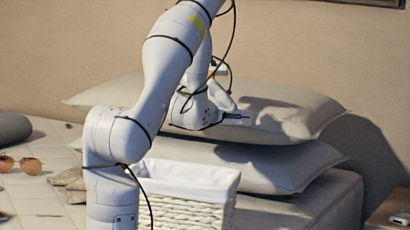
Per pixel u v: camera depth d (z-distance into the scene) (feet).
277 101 6.953
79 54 9.363
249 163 6.904
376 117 8.048
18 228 6.011
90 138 4.657
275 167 6.850
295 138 6.629
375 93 8.013
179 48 4.902
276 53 8.374
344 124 8.196
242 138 6.850
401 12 7.777
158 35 4.918
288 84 8.375
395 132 7.992
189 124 5.698
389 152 8.050
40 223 6.139
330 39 8.114
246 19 8.449
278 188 6.737
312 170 7.177
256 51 8.461
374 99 8.027
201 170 6.156
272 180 6.770
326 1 8.067
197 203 5.724
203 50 5.535
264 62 8.445
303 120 6.739
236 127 6.809
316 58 8.206
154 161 6.220
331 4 8.051
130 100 7.168
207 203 5.710
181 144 7.236
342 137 8.227
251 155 6.973
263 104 6.868
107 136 4.598
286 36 8.300
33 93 9.721
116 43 9.137
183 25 4.968
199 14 5.040
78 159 7.862
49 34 9.490
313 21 8.156
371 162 8.143
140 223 5.872
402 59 7.847
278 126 6.687
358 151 8.181
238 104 6.875
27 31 9.613
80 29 9.303
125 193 4.696
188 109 5.671
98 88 7.383
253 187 6.870
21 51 9.696
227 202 5.682
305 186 6.796
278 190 6.753
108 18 9.128
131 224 4.768
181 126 5.765
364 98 8.067
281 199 7.030
